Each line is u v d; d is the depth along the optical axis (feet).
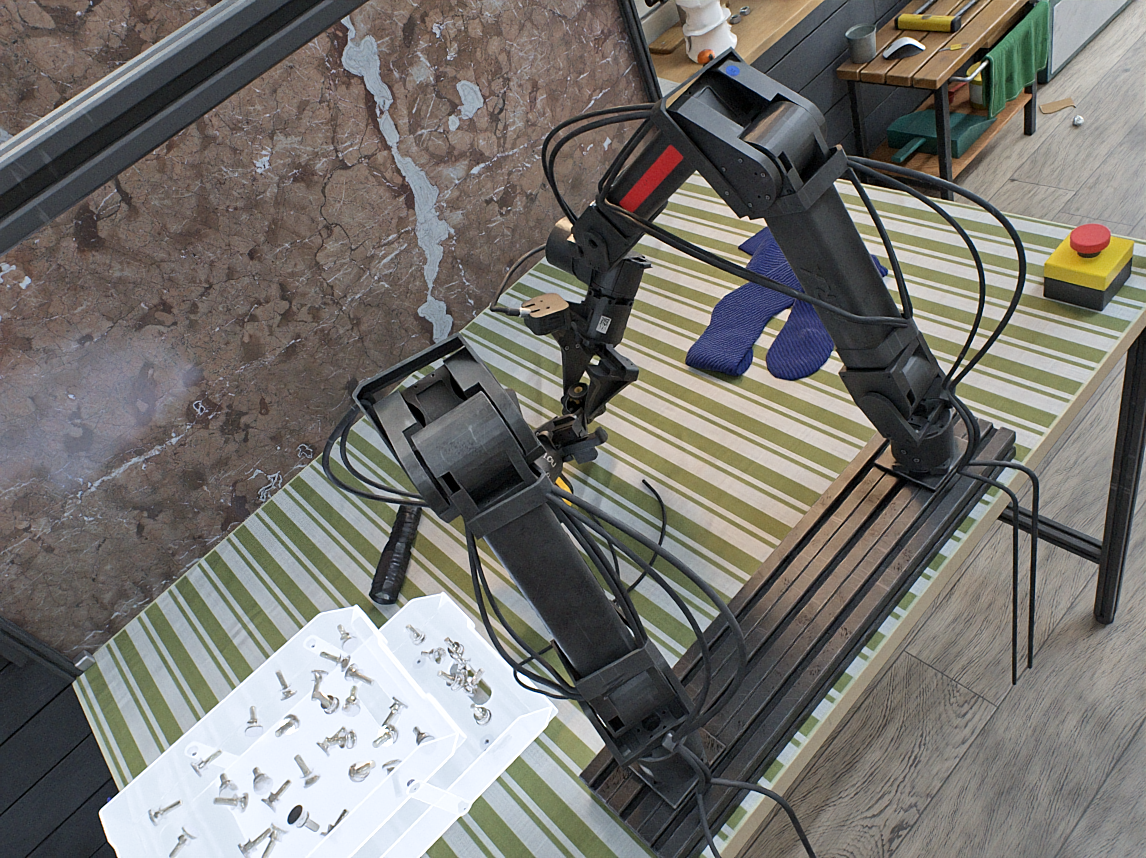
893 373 2.600
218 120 3.508
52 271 3.321
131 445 3.763
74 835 5.609
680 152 2.494
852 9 7.559
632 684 2.296
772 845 5.053
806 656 2.659
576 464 3.715
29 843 5.425
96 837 5.721
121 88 0.828
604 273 3.246
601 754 2.666
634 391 3.890
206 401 3.910
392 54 3.878
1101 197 7.566
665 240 2.592
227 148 3.570
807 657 2.664
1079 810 4.633
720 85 2.460
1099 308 3.263
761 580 2.872
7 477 3.486
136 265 3.509
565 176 4.768
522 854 2.682
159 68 0.843
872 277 2.546
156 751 3.480
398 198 4.159
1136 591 5.275
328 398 4.314
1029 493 5.953
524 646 2.465
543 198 4.726
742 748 2.526
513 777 2.863
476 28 4.097
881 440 3.075
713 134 2.285
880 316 2.578
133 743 3.552
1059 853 4.538
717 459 3.457
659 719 2.459
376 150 3.997
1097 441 6.031
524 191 4.626
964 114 8.293
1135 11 9.192
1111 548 4.706
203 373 3.853
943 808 4.868
